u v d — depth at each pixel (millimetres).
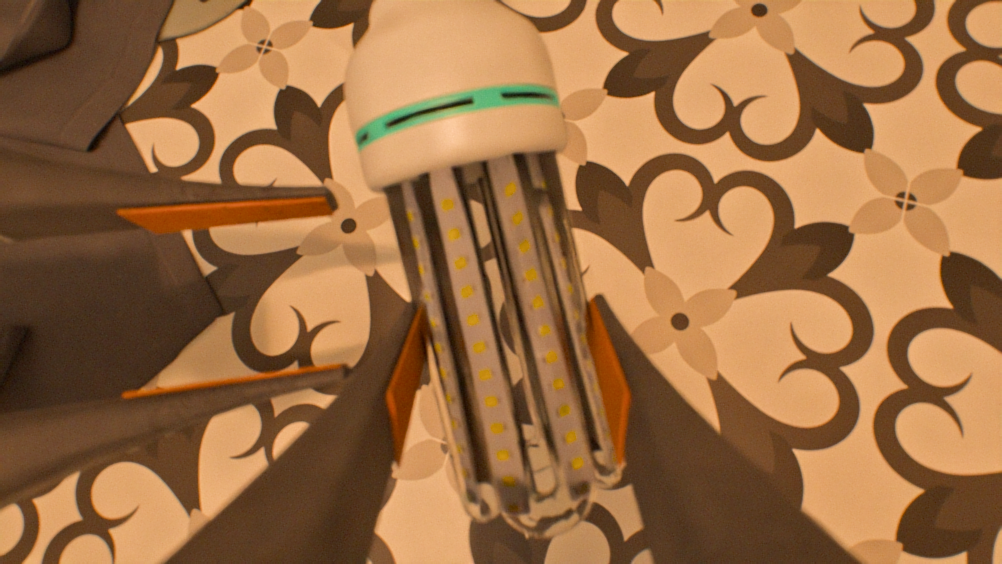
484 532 304
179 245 356
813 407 303
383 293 339
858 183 328
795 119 340
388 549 306
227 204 139
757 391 307
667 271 326
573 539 299
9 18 385
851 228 322
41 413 122
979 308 306
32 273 361
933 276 312
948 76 337
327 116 370
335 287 343
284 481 84
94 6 395
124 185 133
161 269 354
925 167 326
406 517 309
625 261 330
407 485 313
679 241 330
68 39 395
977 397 296
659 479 90
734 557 71
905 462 293
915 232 318
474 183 350
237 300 347
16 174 128
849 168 330
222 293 349
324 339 336
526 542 300
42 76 386
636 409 106
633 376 114
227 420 330
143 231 361
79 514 326
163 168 373
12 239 144
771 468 298
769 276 320
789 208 328
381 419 105
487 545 302
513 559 299
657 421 99
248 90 380
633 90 354
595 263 331
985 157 324
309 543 74
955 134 329
